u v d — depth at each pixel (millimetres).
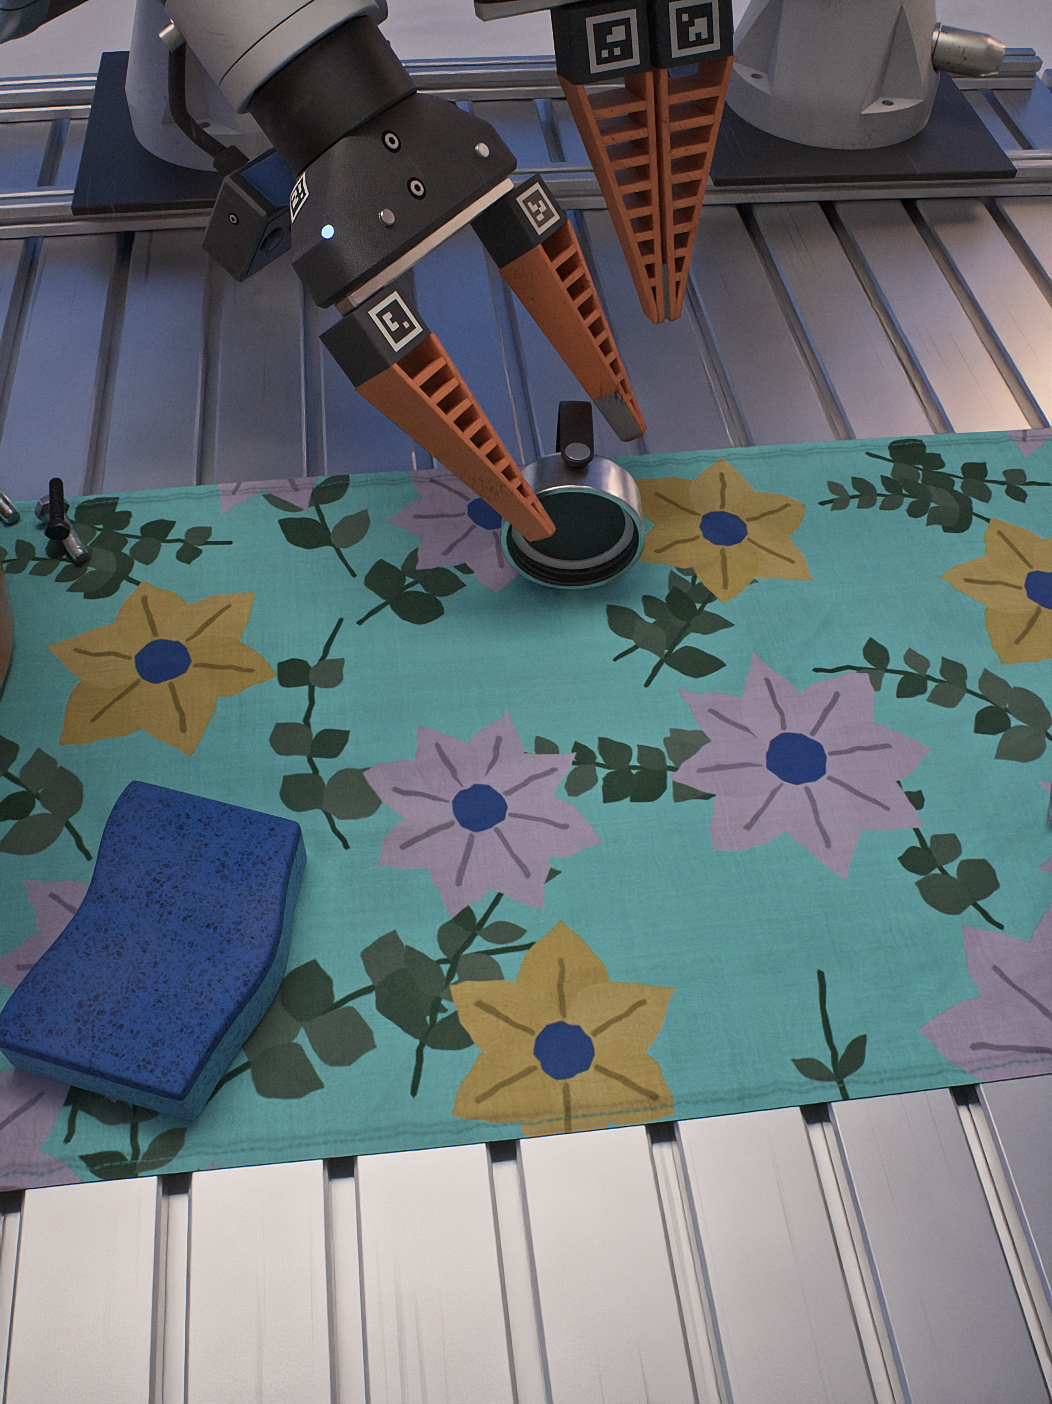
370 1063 397
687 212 429
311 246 421
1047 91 821
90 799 455
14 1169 373
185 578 524
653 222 422
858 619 521
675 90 401
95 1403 336
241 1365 343
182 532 540
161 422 585
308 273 429
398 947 423
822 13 669
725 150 704
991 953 427
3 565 525
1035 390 621
